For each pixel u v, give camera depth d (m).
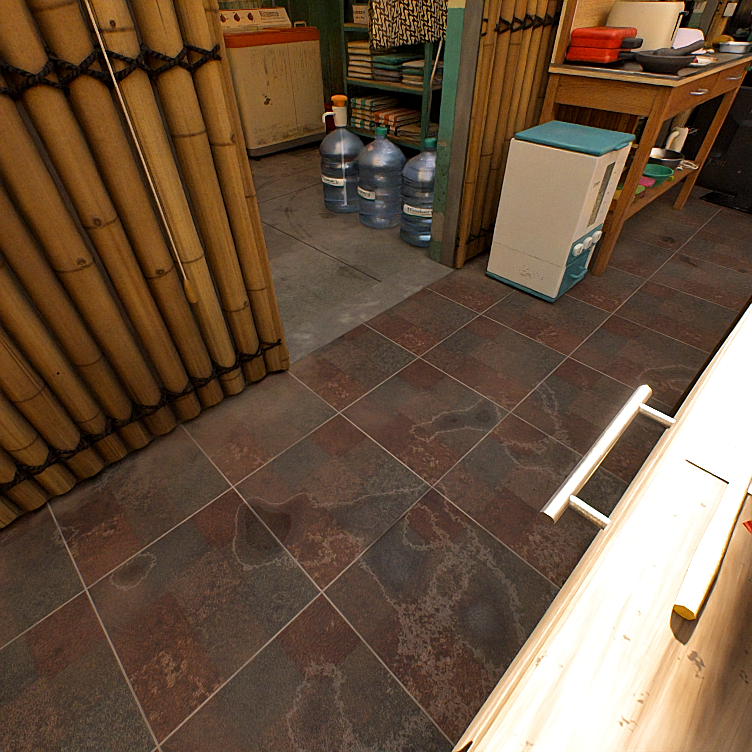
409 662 0.873
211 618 0.939
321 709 0.817
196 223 1.072
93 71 0.761
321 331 1.708
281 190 2.909
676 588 0.171
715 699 0.144
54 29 0.708
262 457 1.260
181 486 1.190
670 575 0.175
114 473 1.224
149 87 0.846
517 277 1.883
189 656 0.885
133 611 0.950
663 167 2.137
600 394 1.434
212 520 1.113
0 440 0.973
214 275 1.175
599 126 2.391
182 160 0.965
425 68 2.875
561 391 1.447
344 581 0.995
